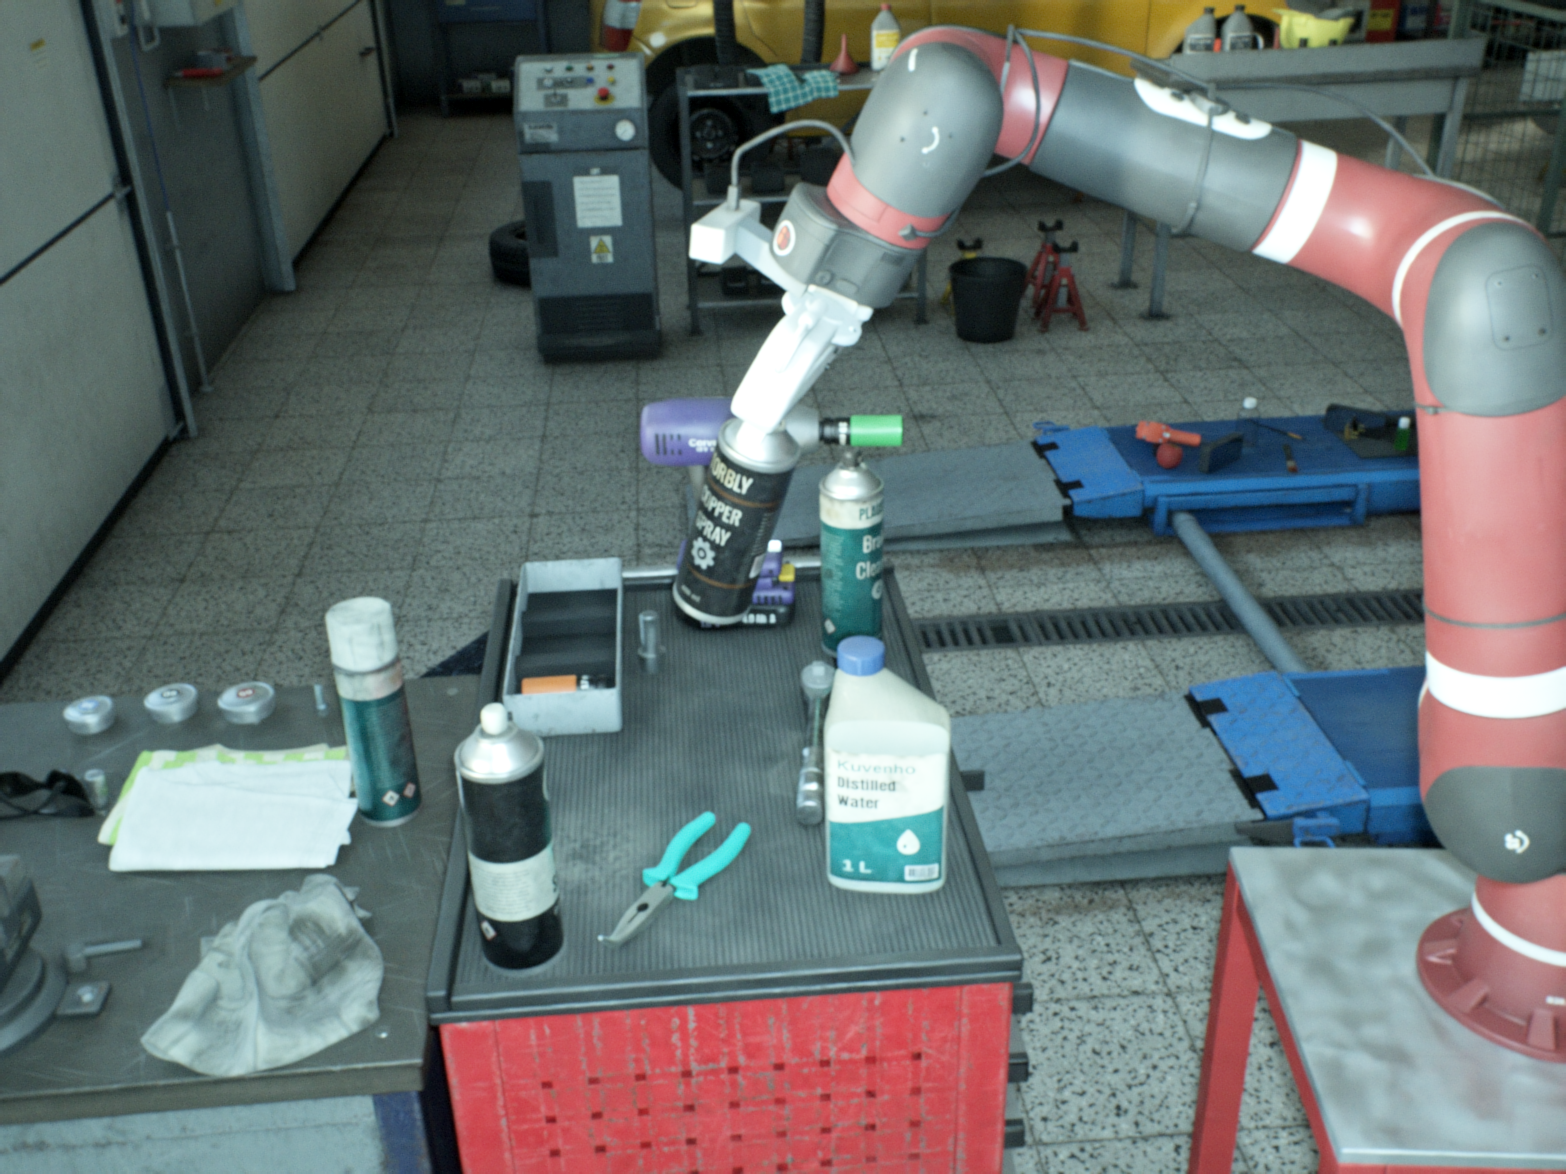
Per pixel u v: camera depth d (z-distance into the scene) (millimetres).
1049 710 3267
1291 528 4198
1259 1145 2328
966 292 5547
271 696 1846
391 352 5721
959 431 4888
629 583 1822
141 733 1821
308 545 4266
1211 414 4957
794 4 6830
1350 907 1587
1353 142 8419
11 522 3713
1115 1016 2572
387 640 1557
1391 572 3956
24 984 1389
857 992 1230
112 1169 1396
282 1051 1340
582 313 5440
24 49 3976
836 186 1092
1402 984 1487
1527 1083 1374
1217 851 2951
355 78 8305
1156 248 5729
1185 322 5788
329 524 4386
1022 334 5719
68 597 4025
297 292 6436
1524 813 1150
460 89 9748
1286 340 5573
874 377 5351
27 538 3796
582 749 1529
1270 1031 2535
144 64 5076
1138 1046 2511
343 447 4900
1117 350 5531
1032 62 1154
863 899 1312
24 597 3759
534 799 1173
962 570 4029
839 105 7060
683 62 7145
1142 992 2621
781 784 1467
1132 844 2891
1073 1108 2398
